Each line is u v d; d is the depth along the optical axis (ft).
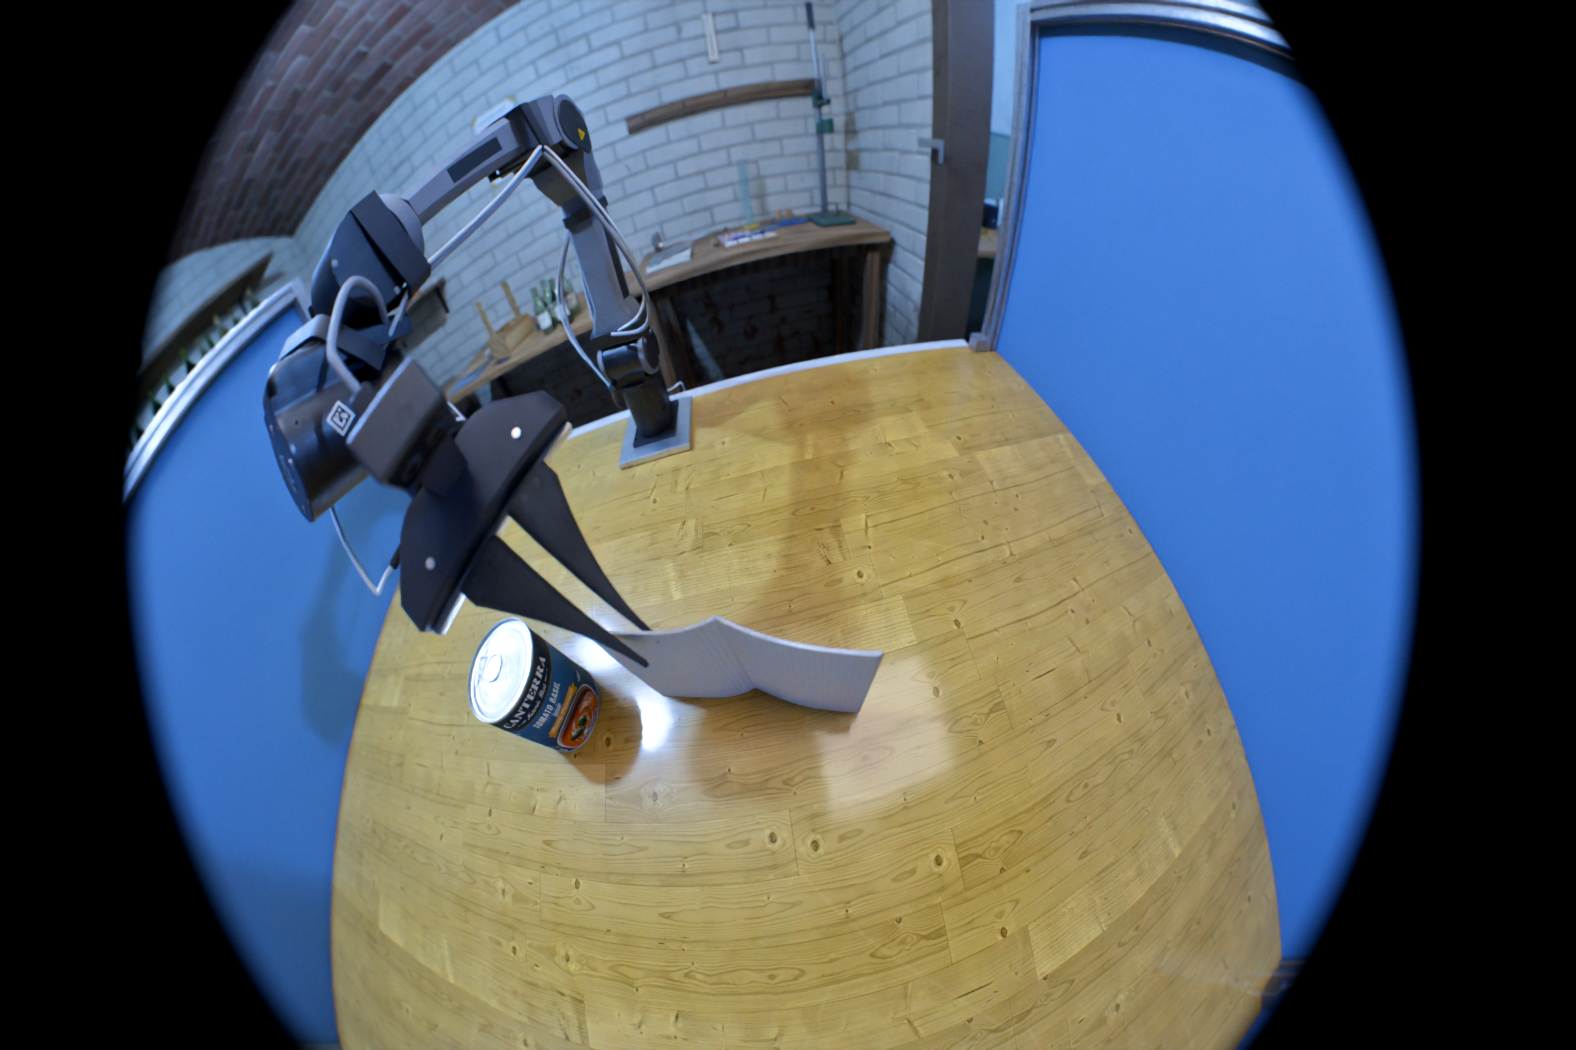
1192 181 0.373
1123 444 1.093
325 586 0.943
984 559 1.141
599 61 2.364
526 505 0.551
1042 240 1.250
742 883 0.703
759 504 1.443
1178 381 0.730
